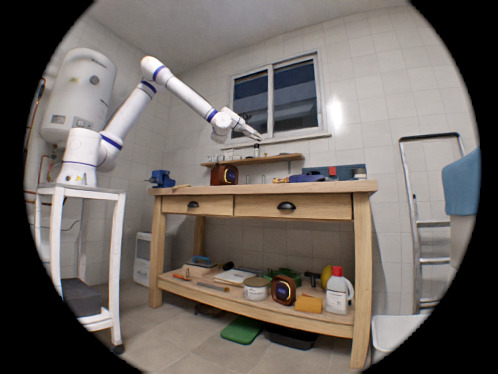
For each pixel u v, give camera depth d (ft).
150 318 3.879
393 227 4.106
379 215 4.283
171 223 7.053
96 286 5.065
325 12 5.480
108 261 5.633
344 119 5.027
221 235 6.028
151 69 3.587
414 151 4.171
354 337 2.527
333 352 2.938
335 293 2.989
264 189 3.460
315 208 3.195
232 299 3.544
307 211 3.243
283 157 5.127
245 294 3.564
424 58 4.322
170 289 4.273
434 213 3.775
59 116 3.721
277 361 2.798
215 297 3.736
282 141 5.633
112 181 6.016
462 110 3.758
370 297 2.566
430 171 3.951
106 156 3.430
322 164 5.076
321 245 4.724
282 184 3.329
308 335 3.500
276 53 6.374
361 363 2.366
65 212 4.713
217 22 6.000
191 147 7.295
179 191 4.366
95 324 2.294
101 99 4.499
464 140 3.675
